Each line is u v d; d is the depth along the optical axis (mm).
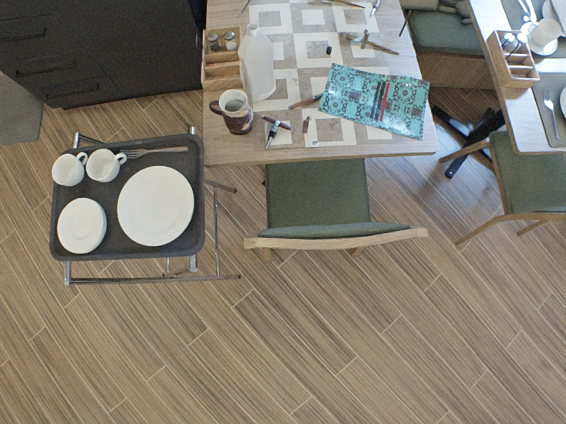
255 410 1431
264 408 1434
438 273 1555
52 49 1186
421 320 1511
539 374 1440
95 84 1486
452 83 1631
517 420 1396
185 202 781
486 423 1397
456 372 1455
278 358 1483
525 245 1578
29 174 1669
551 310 1505
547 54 940
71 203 773
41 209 1627
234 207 1625
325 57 945
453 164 1628
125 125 1719
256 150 885
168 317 1520
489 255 1570
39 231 1602
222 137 896
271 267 1567
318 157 884
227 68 901
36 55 1204
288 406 1435
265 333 1506
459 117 1725
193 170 821
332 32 965
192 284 1551
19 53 1177
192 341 1498
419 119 902
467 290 1536
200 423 1416
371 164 1666
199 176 801
